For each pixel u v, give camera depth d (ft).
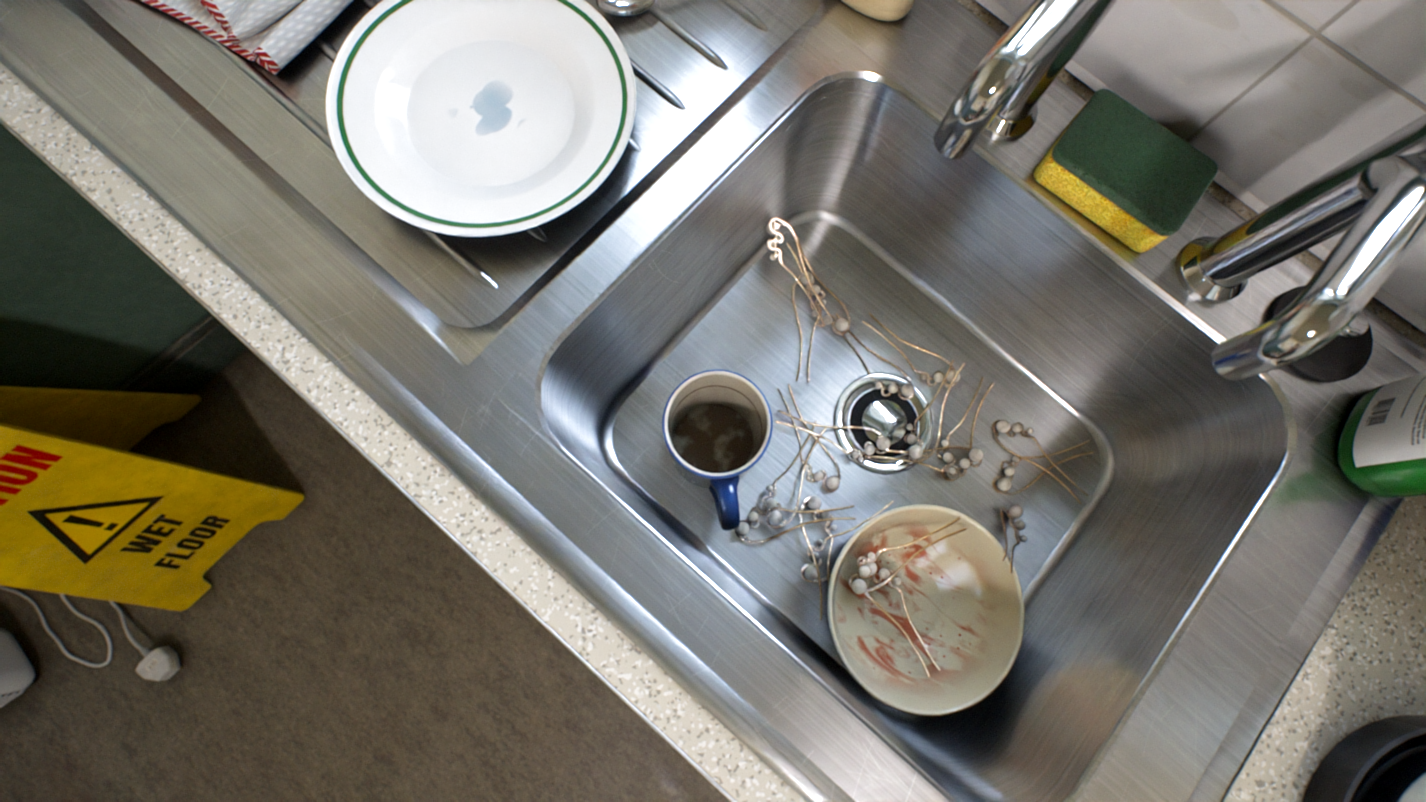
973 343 1.960
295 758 3.760
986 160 1.497
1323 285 0.942
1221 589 1.307
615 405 1.837
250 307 1.300
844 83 1.535
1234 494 1.437
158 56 1.417
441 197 1.333
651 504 1.779
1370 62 1.183
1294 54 1.244
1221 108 1.397
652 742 3.911
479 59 1.442
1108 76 1.507
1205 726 1.247
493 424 1.276
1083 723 1.312
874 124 1.639
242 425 4.143
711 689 1.194
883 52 1.528
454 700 3.884
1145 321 1.527
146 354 3.756
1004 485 1.830
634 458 1.814
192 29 1.437
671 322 1.783
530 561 1.233
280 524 4.030
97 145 1.343
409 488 1.246
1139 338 1.576
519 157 1.398
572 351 1.403
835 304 1.956
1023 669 1.595
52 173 2.819
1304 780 1.246
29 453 2.763
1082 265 1.531
